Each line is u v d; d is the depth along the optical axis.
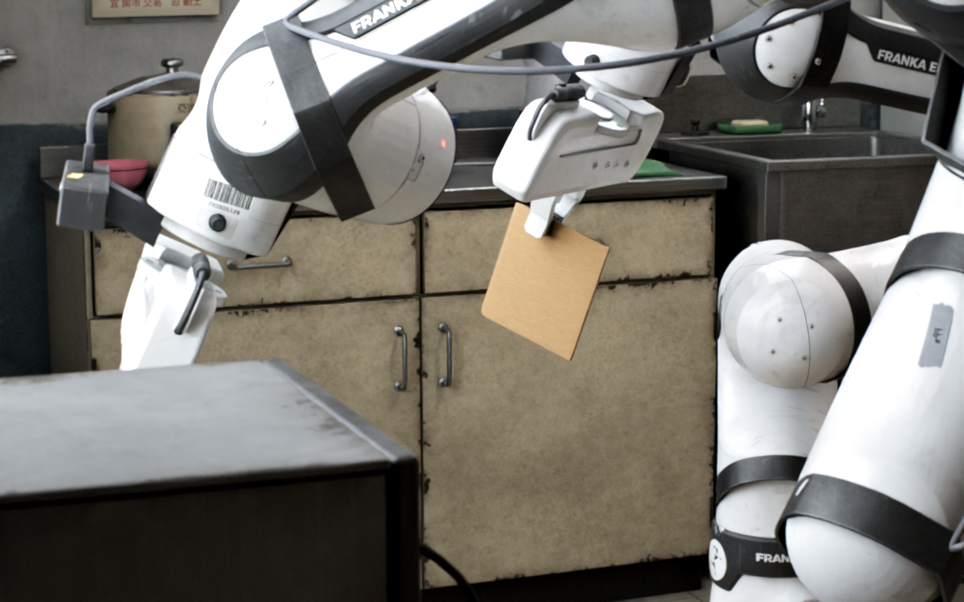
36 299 3.841
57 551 0.605
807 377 1.671
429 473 3.649
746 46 1.472
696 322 3.795
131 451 0.647
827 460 1.095
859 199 3.735
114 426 0.681
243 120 1.144
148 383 0.749
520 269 1.668
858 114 4.359
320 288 3.517
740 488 1.769
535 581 3.805
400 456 0.642
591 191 3.658
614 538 3.808
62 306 3.650
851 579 1.075
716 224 3.879
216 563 0.624
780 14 1.461
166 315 1.221
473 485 3.684
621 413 3.769
